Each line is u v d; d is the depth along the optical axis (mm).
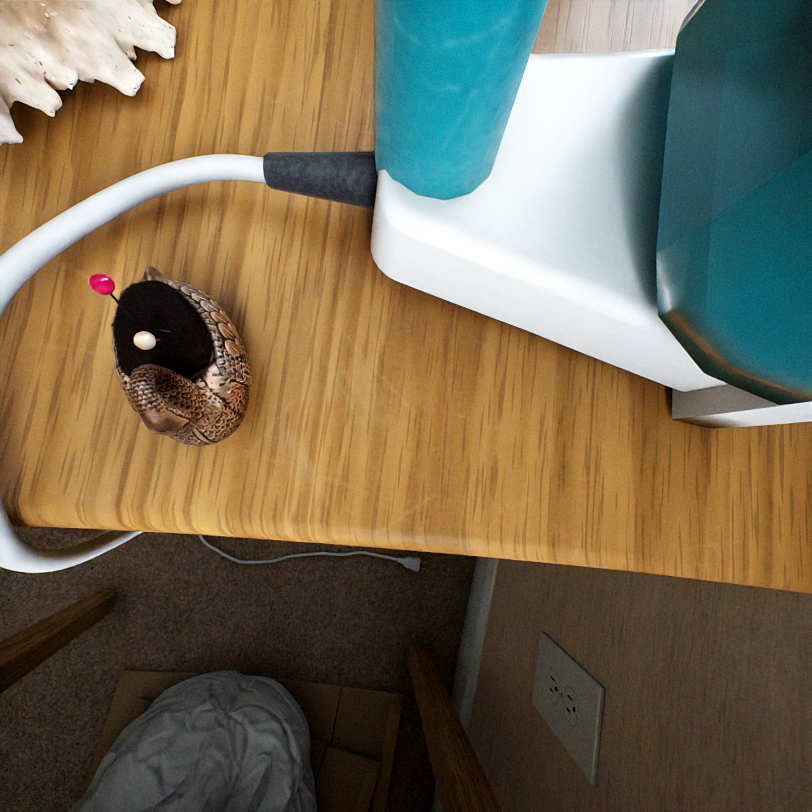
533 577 656
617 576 480
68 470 120
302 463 129
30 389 121
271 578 812
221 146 137
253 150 138
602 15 163
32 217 126
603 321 115
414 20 68
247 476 127
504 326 144
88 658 758
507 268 107
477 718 732
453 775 500
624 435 146
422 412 137
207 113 137
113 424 123
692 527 146
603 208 110
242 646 792
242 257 134
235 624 794
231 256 133
